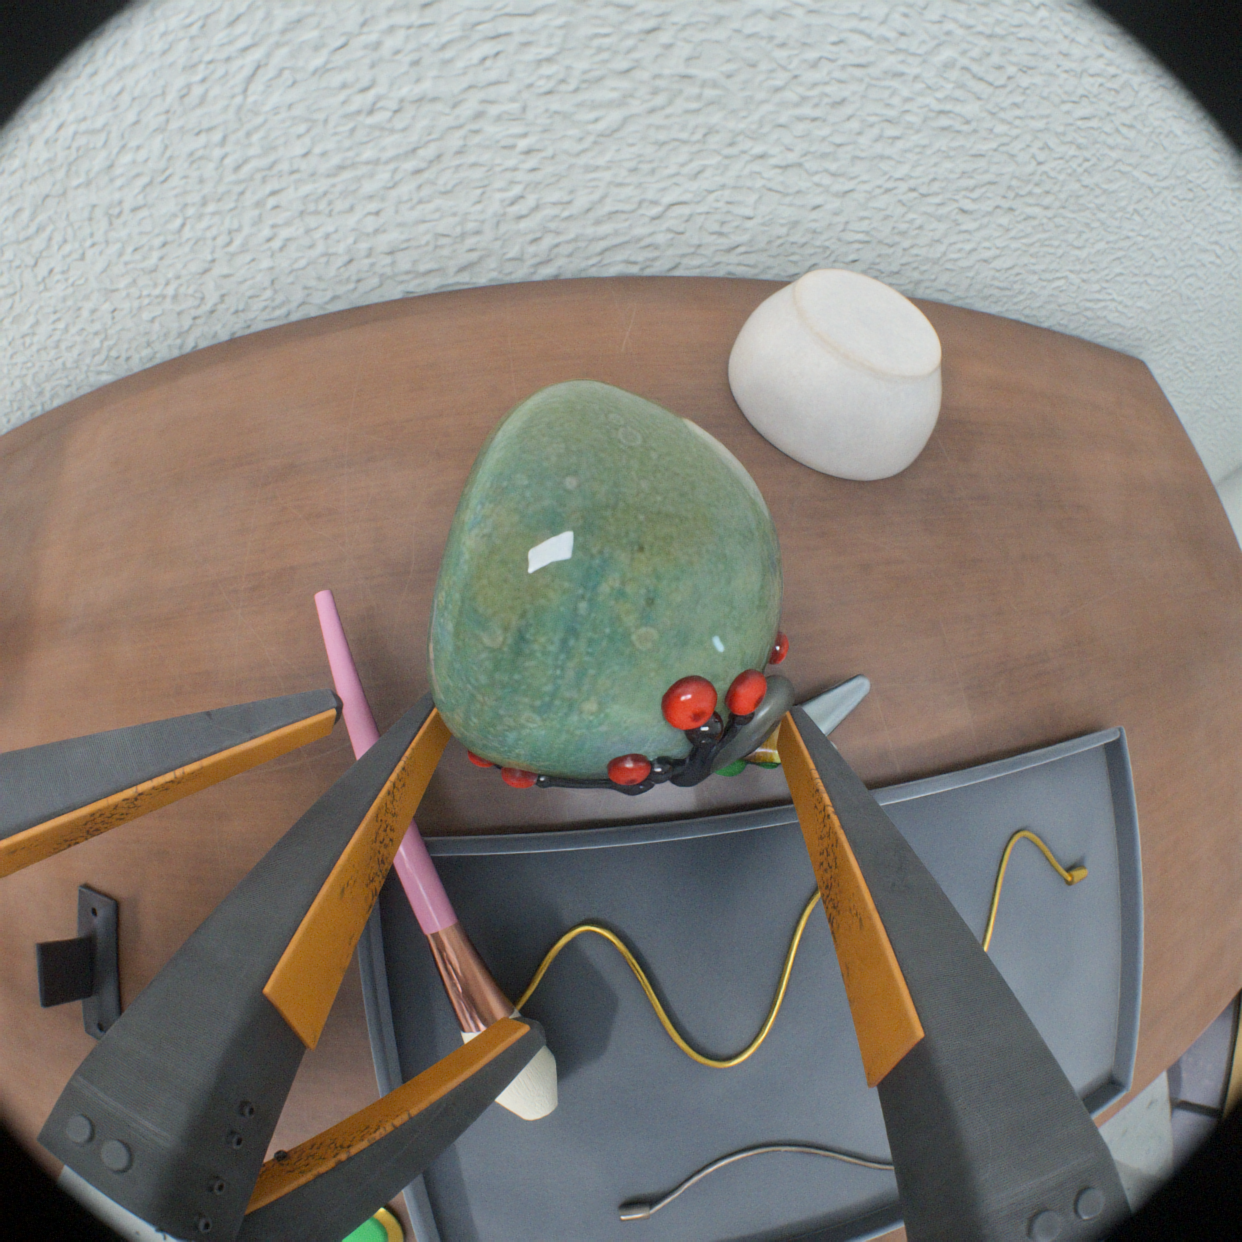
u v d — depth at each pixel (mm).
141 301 189
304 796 163
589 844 149
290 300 227
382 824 100
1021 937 152
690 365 232
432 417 215
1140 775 180
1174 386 335
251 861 153
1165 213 166
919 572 204
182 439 207
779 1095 134
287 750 94
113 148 108
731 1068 137
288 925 67
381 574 190
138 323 200
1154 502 239
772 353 196
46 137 82
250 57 103
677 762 125
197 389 218
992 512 219
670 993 146
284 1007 59
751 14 122
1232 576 230
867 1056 64
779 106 165
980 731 184
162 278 183
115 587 181
